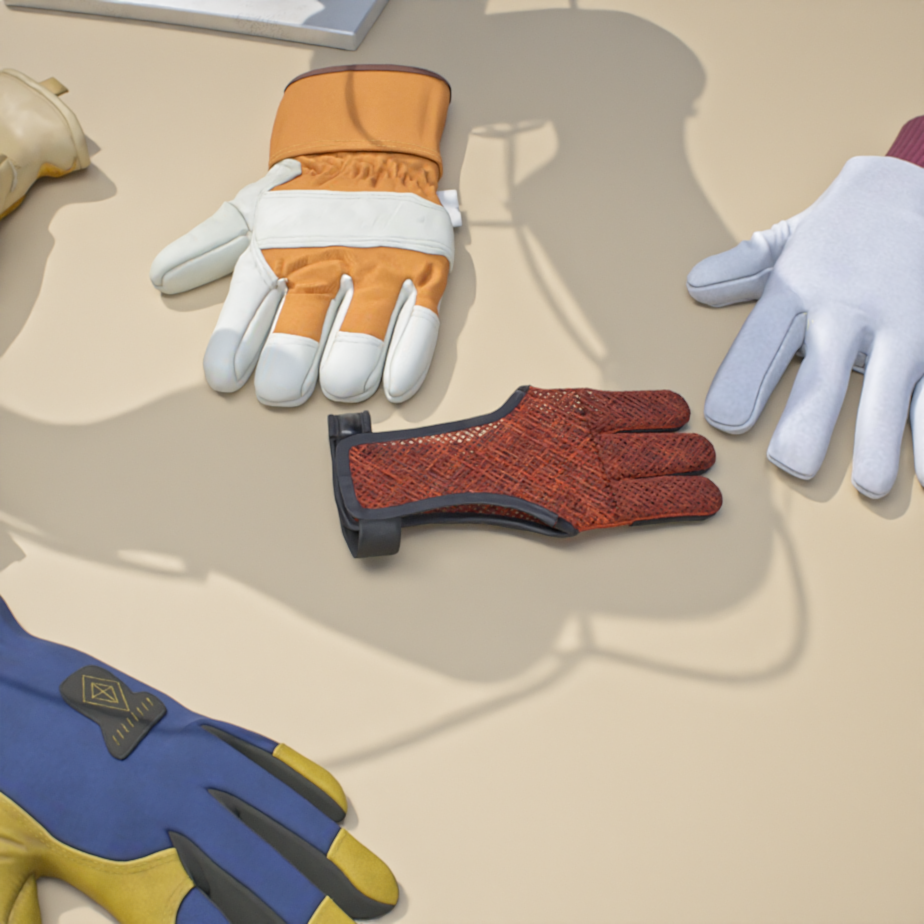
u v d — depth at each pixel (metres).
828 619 0.618
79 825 0.522
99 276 0.762
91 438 0.688
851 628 0.614
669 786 0.567
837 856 0.544
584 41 0.902
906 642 0.609
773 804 0.560
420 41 0.902
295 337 0.693
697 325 0.734
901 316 0.680
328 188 0.752
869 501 0.659
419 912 0.533
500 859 0.547
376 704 0.593
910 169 0.748
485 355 0.721
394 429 0.690
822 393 0.668
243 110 0.856
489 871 0.544
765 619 0.618
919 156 0.763
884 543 0.644
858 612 0.619
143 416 0.697
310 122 0.794
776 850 0.547
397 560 0.641
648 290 0.751
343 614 0.622
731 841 0.550
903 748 0.575
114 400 0.704
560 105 0.856
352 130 0.788
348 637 0.615
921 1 0.950
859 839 0.548
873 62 0.894
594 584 0.631
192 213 0.794
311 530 0.652
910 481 0.667
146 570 0.637
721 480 0.668
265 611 0.623
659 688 0.597
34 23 0.934
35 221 0.794
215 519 0.656
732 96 0.864
